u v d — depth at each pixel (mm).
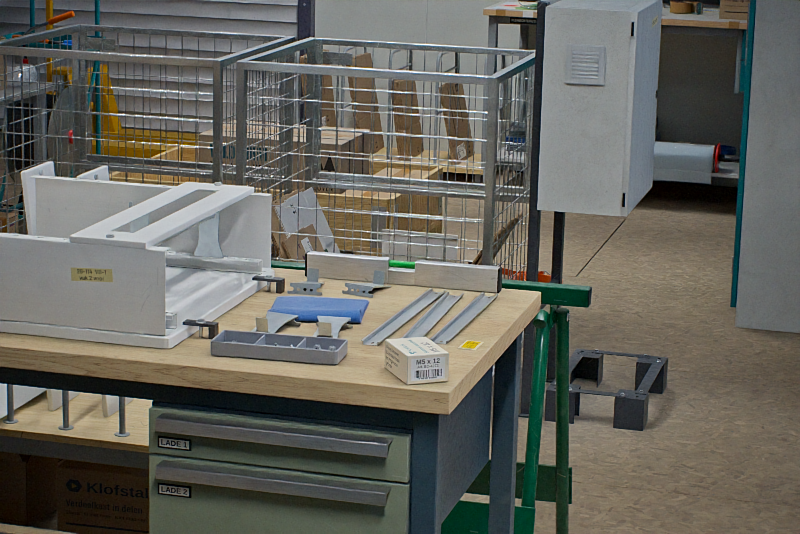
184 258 3988
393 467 3373
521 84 9984
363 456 3383
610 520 5167
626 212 5792
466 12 10047
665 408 6155
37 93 6525
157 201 3812
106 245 3479
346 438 3354
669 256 8276
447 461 3641
